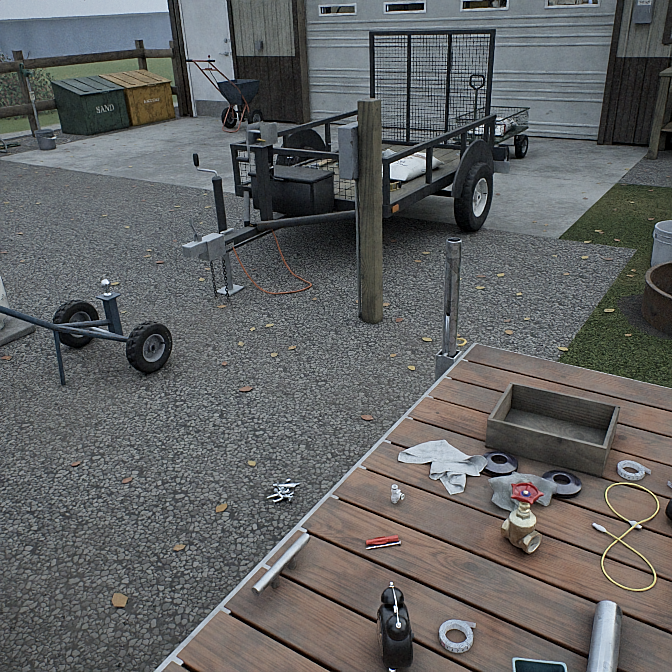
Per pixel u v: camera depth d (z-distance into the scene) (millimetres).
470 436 1868
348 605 1361
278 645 1282
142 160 8130
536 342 3503
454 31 5469
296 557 1483
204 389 3204
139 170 7632
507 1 8003
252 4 9712
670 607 1326
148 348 3322
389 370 3299
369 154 3352
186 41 10639
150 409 3063
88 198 6575
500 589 1381
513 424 1749
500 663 1230
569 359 3327
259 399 3104
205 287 4359
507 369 2188
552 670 1131
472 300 4018
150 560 2225
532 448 1745
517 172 6841
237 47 10154
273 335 3699
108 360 3511
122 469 2671
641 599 1346
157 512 2435
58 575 2184
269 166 4223
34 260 4982
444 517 1577
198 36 10471
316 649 1270
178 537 2316
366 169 3396
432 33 5574
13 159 8475
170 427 2926
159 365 3378
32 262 4945
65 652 1920
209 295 4248
